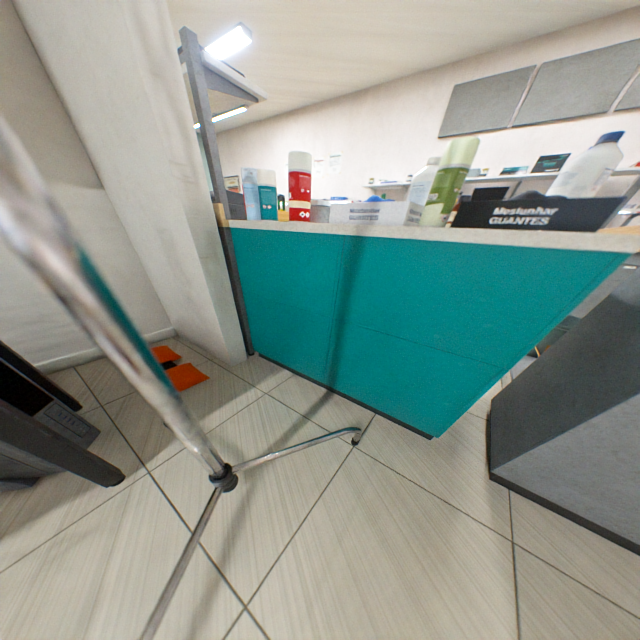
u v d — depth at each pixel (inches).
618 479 17.24
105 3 16.44
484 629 15.81
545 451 19.49
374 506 22.57
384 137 95.51
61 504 21.29
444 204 16.34
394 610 16.38
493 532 21.11
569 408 18.65
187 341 52.03
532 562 19.27
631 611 16.98
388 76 83.30
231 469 19.40
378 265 20.16
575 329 24.24
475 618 16.24
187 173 23.52
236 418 31.95
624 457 16.20
